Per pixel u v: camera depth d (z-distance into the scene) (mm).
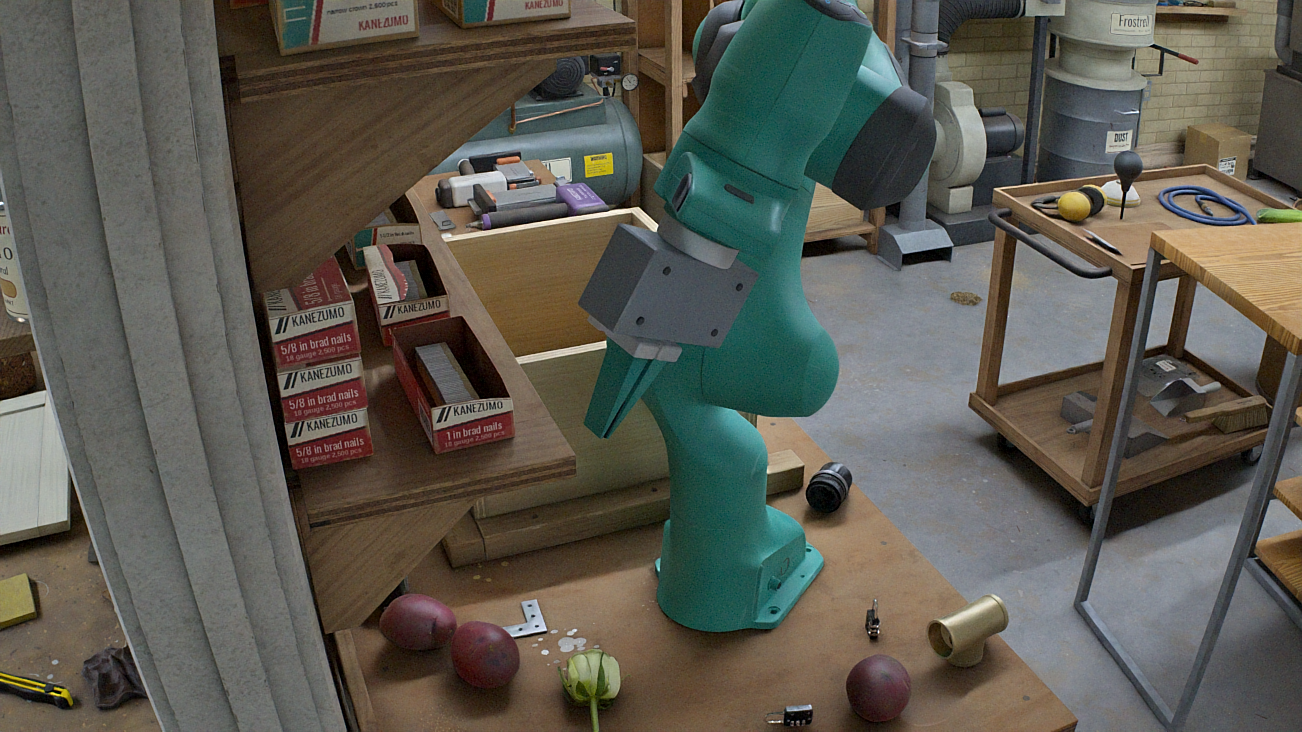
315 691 774
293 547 717
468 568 1467
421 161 754
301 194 731
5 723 1196
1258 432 3029
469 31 676
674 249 774
